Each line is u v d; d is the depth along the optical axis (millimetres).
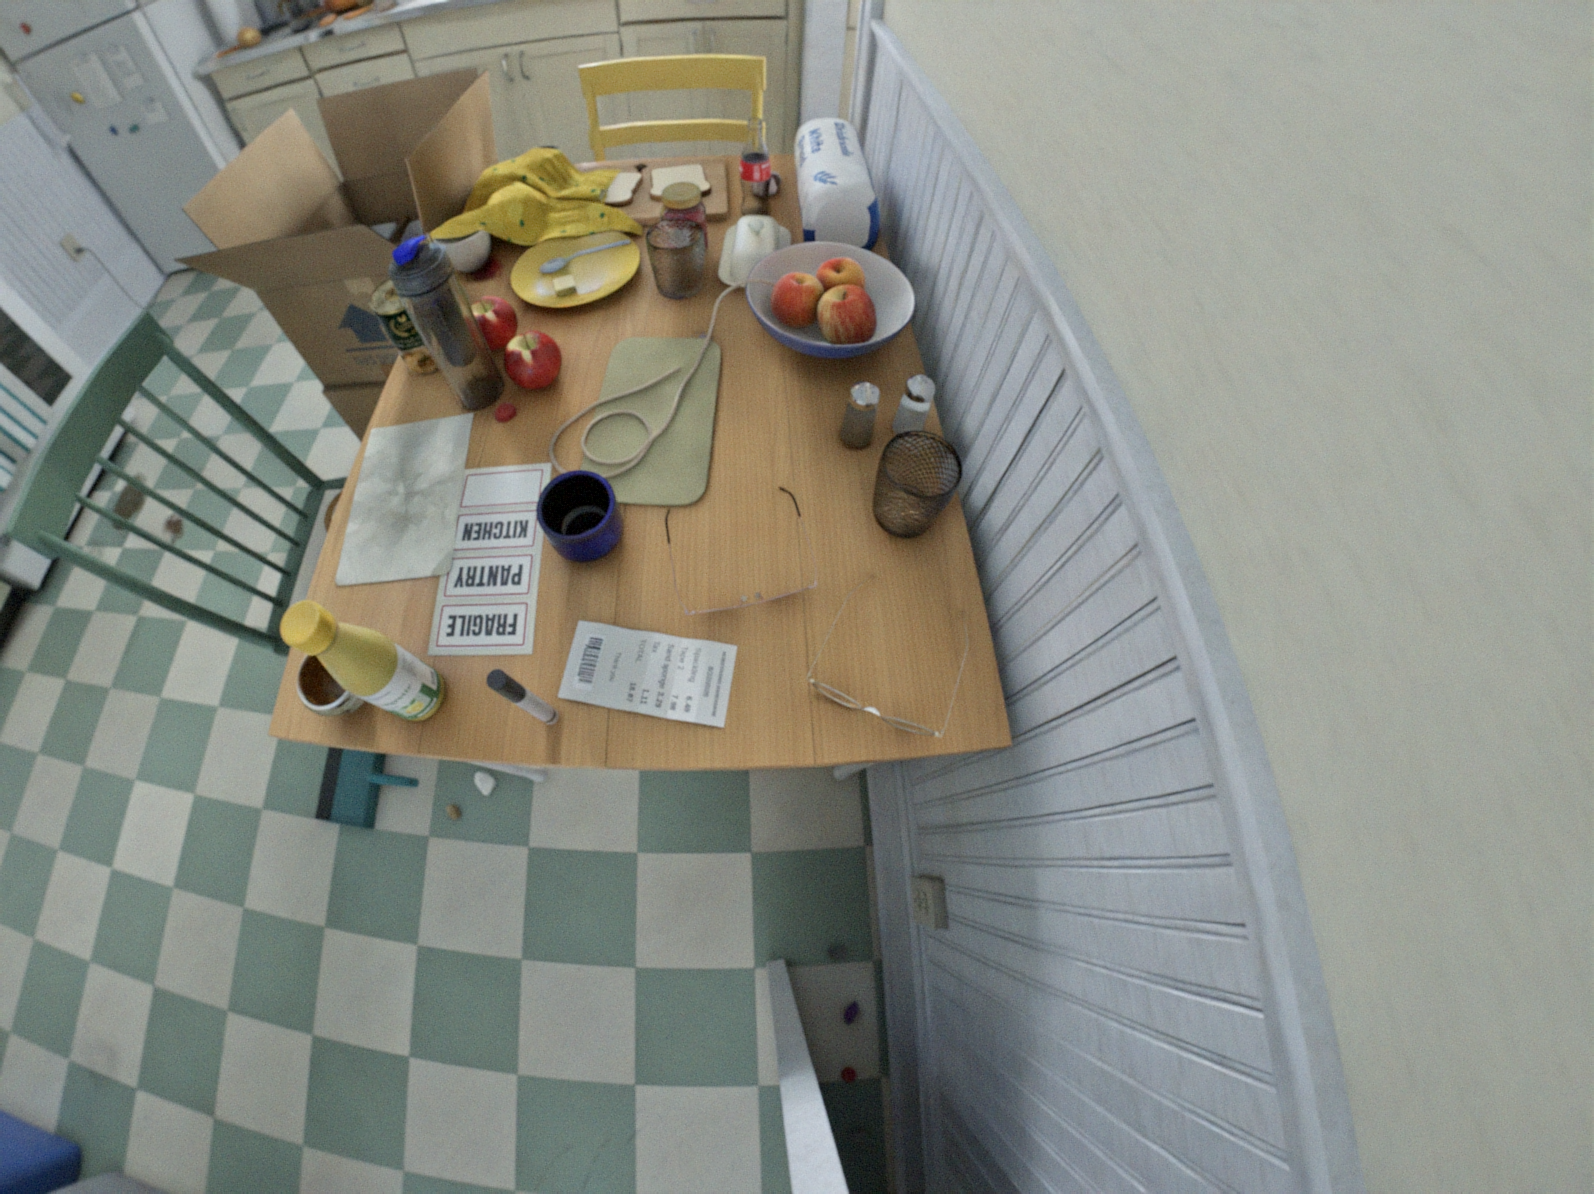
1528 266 117
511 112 2057
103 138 1647
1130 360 371
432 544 620
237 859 978
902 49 798
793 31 1855
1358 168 178
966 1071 554
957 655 550
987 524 632
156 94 1571
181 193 1937
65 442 539
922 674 541
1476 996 109
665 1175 705
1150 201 328
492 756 495
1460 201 137
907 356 779
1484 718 132
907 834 881
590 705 526
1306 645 223
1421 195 152
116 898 880
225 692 1198
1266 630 250
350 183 1239
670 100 2073
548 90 1998
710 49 1904
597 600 587
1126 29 315
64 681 1165
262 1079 727
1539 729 112
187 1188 574
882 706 524
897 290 773
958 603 581
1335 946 173
